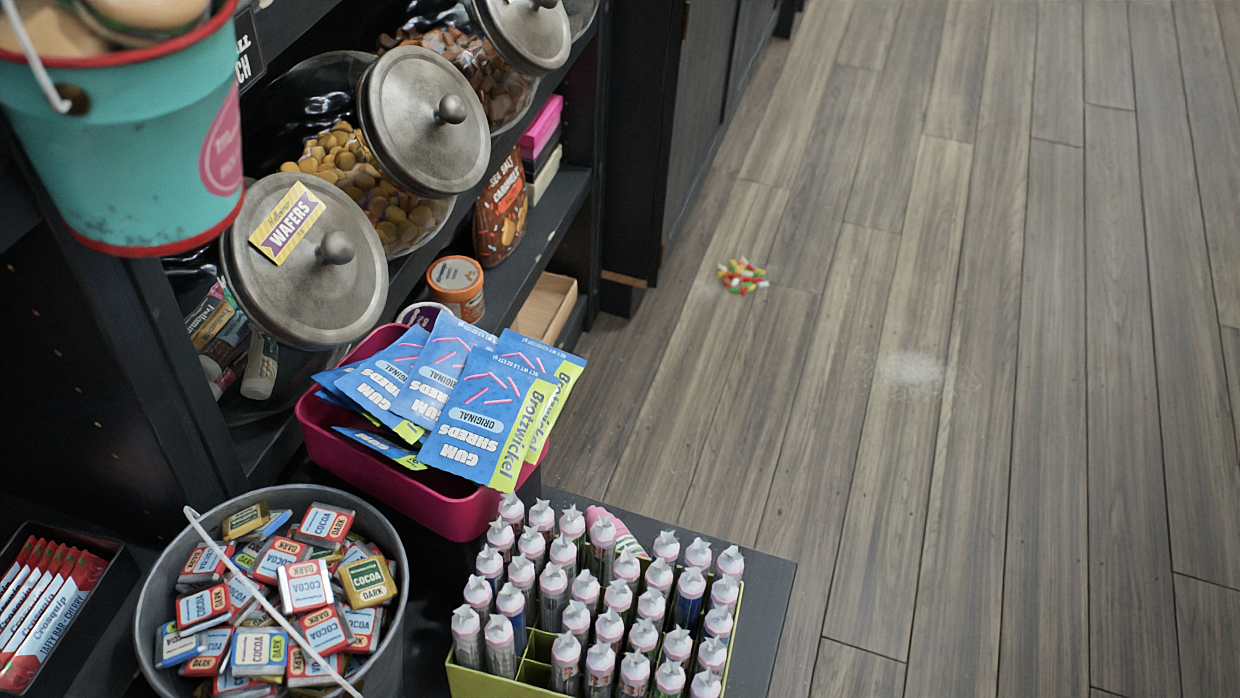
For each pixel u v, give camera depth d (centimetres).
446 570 79.4
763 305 190.1
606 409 170.0
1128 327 190.4
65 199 45.9
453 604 82.9
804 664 138.8
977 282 197.6
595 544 71.0
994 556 152.7
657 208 165.0
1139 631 144.8
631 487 158.7
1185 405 176.7
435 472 78.0
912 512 157.8
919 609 145.7
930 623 144.2
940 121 238.3
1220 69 261.9
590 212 161.7
